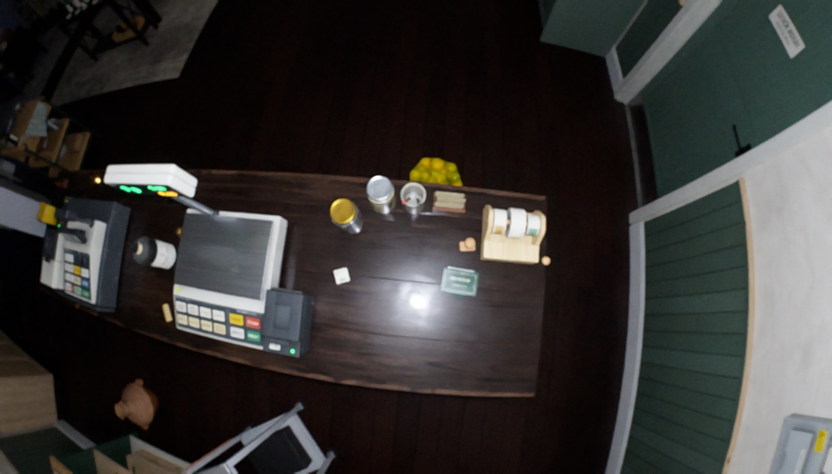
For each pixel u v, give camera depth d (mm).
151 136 2144
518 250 999
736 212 1064
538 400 1810
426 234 1060
